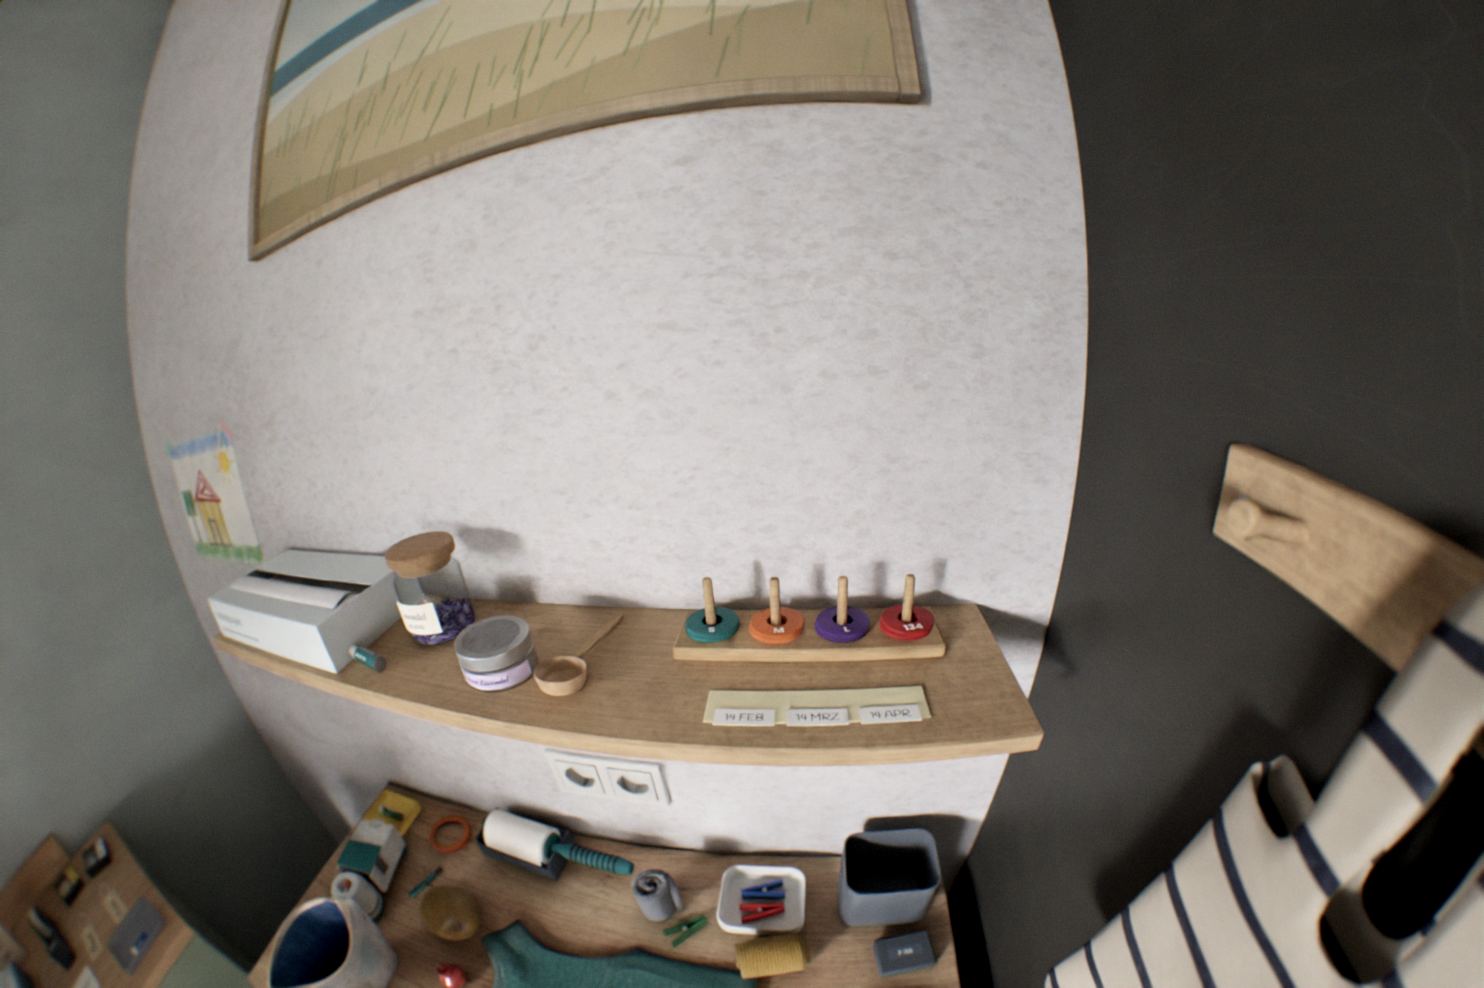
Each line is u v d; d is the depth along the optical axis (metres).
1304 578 0.124
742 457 0.403
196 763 0.526
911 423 0.380
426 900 0.399
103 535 0.400
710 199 0.339
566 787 0.559
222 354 0.421
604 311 0.374
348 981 0.254
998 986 0.345
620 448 0.410
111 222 0.312
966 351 0.357
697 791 0.543
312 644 0.331
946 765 0.496
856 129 0.309
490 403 0.408
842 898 0.452
